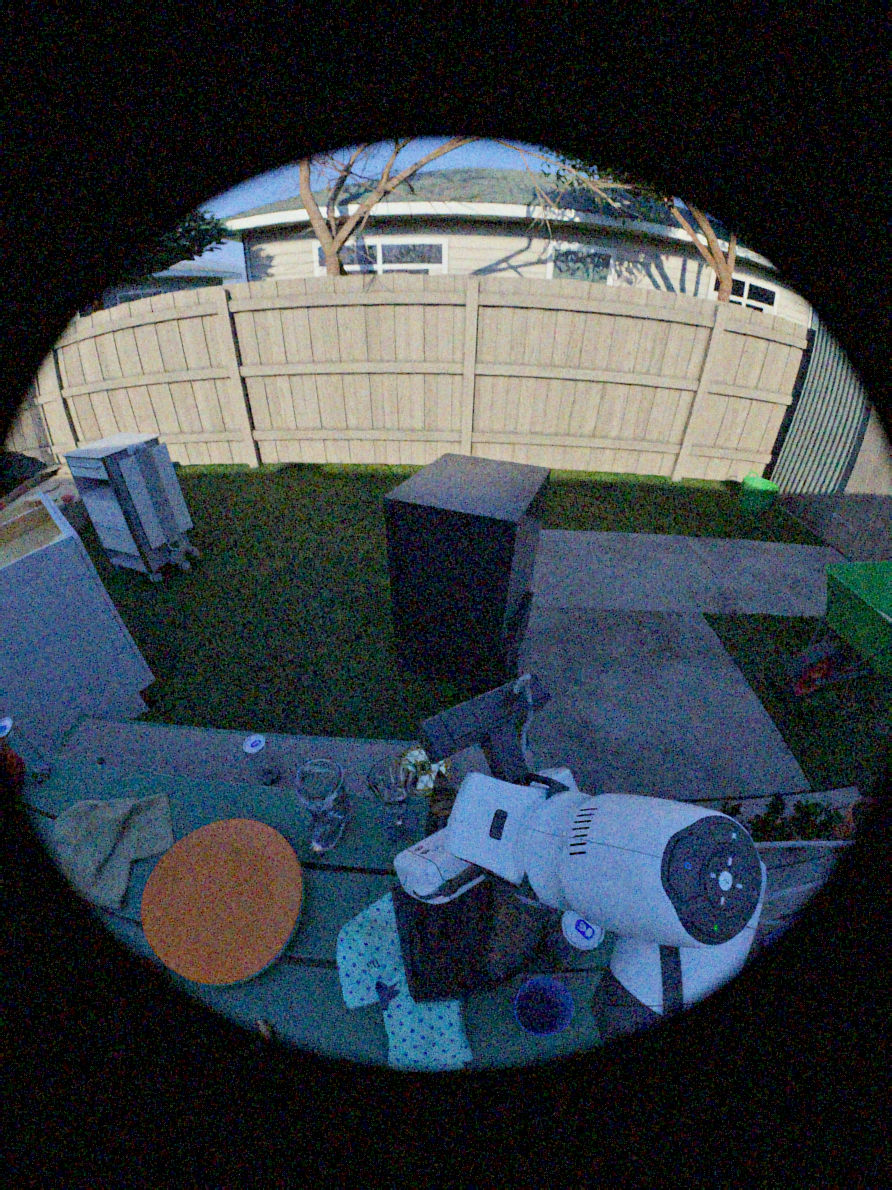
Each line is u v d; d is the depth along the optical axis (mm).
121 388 3877
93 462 2068
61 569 1278
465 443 4150
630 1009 212
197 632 2184
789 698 1772
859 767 1503
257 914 567
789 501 3795
